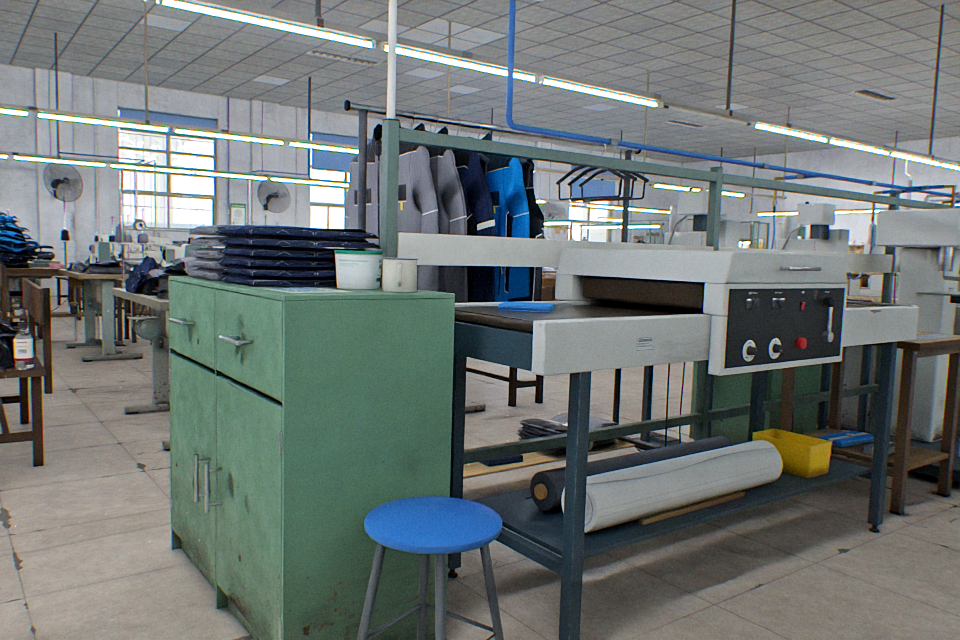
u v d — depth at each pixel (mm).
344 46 11144
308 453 1687
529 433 3397
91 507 2877
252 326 1790
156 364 4517
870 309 2633
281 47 11303
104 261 6381
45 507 2862
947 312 3901
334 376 1707
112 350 6468
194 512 2260
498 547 2602
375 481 1797
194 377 2213
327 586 1747
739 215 21937
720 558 2563
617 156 21836
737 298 2097
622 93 5697
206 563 2173
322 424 1701
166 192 14774
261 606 1802
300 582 1705
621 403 5218
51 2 9482
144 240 8816
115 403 4741
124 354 6524
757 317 2162
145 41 7661
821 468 2737
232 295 1904
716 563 2520
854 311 2568
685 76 12371
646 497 2159
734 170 22025
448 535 1515
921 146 17845
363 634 1599
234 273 2053
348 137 16851
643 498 2151
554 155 2661
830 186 19685
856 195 3905
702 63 11517
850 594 2314
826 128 16785
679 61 11439
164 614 2064
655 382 6138
